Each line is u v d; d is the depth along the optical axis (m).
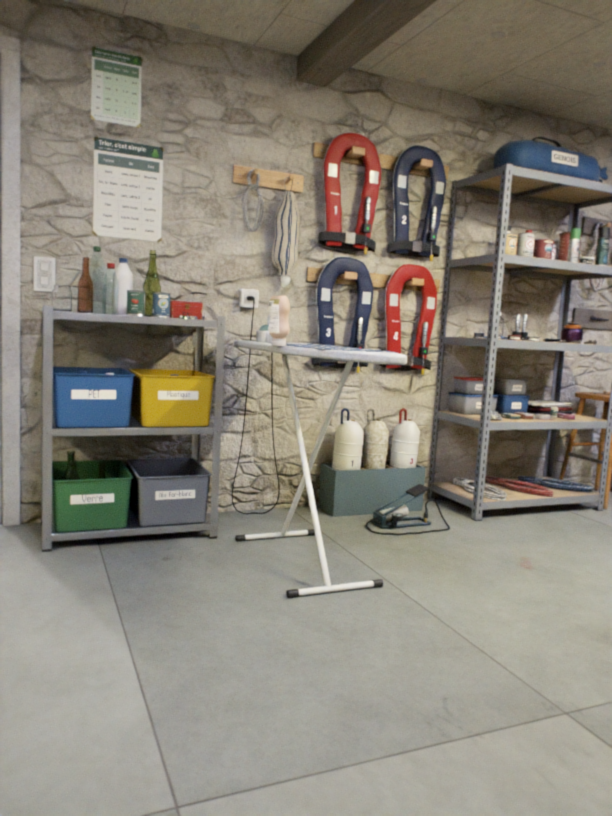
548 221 3.851
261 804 1.279
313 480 3.465
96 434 2.608
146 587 2.296
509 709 1.657
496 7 2.574
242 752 1.433
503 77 3.253
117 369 2.961
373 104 3.314
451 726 1.571
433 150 3.412
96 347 2.942
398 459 3.470
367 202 3.266
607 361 4.187
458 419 3.500
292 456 3.398
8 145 2.688
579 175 3.463
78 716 1.530
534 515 3.537
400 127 3.391
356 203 3.350
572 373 4.083
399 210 3.370
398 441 3.466
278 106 3.123
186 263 3.051
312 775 1.372
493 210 3.688
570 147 3.842
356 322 3.362
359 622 2.110
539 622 2.183
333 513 3.298
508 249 3.307
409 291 3.543
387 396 3.576
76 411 2.575
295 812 1.263
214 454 2.810
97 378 2.582
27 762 1.363
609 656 1.970
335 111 3.239
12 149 2.695
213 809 1.259
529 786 1.373
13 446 2.849
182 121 2.959
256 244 3.171
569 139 3.832
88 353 2.932
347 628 2.062
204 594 2.263
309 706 1.622
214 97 3.000
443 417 3.627
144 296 2.697
